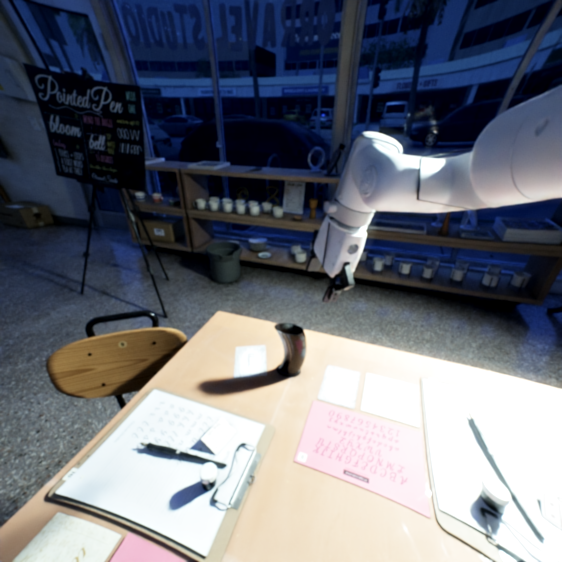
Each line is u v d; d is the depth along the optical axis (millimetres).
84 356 969
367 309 2538
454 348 2125
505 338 2227
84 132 2137
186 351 941
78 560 544
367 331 2282
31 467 1481
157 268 3217
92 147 2146
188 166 2937
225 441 676
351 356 921
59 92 2121
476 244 2362
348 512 571
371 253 3220
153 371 1051
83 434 1580
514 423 734
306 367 880
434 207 459
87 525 574
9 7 3456
